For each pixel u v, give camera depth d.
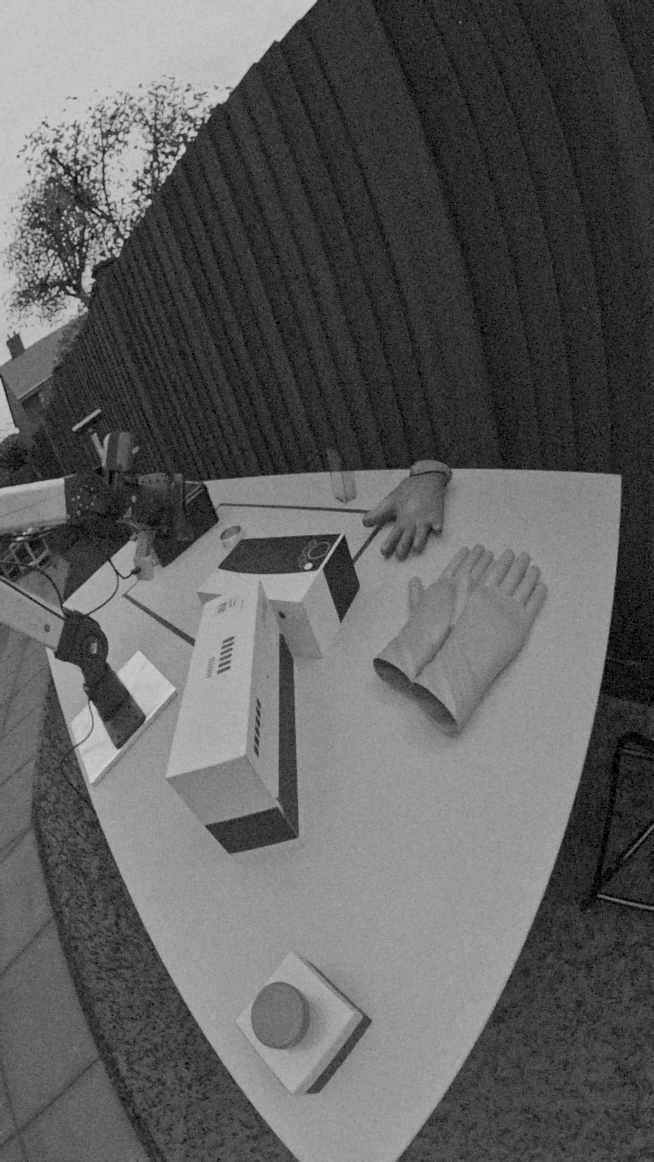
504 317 0.745
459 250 0.730
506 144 0.526
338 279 0.996
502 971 0.193
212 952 0.291
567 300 0.623
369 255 0.892
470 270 0.749
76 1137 0.470
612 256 0.501
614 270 0.512
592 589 0.398
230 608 0.460
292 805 0.351
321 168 0.820
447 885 0.264
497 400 0.870
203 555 1.010
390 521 0.732
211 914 0.322
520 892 0.229
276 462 1.610
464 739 0.358
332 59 0.619
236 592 0.482
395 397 1.071
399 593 0.571
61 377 3.144
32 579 6.546
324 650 0.547
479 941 0.218
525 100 0.445
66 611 0.557
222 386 1.594
